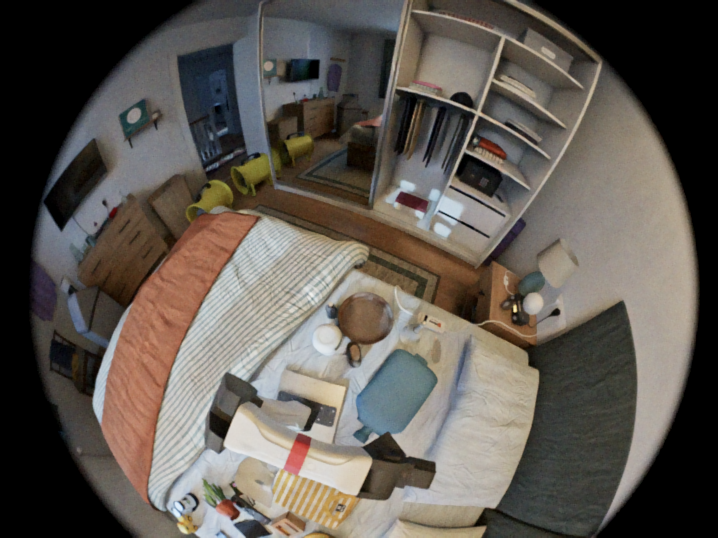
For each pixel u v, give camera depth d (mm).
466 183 1284
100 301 497
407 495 385
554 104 459
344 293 774
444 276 1583
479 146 1022
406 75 835
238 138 3059
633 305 211
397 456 208
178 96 612
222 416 196
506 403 482
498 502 317
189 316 563
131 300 1071
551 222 913
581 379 361
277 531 277
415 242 1733
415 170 1789
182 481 275
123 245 773
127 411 283
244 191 1799
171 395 417
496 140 1123
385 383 576
